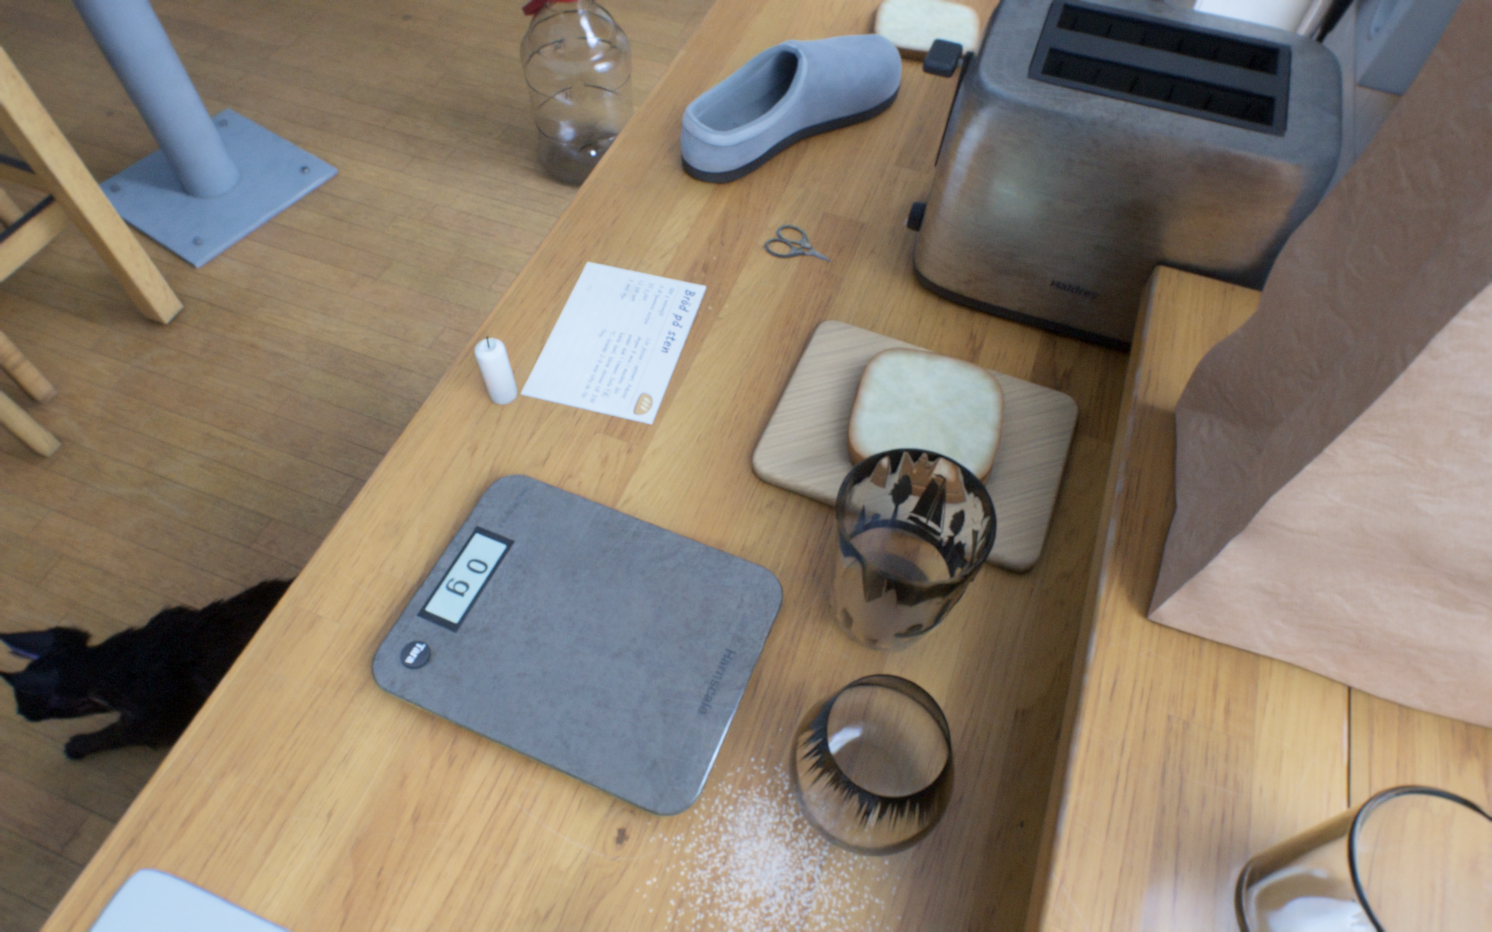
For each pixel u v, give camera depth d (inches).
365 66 95.70
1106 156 23.54
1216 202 23.41
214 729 21.52
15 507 65.43
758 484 25.60
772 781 21.08
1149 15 25.57
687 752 20.71
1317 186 22.70
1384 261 14.89
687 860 20.10
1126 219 24.68
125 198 83.02
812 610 23.49
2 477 66.81
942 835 20.48
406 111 91.60
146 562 63.18
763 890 19.79
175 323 75.41
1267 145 22.49
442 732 21.57
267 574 62.83
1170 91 24.36
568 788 20.91
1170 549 19.75
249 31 98.87
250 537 64.41
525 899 19.61
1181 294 24.54
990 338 28.79
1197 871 16.48
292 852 20.05
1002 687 22.43
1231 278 25.06
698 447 26.27
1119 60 24.33
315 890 19.63
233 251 80.18
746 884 19.85
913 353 26.40
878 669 22.63
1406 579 15.67
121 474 67.14
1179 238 24.55
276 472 67.47
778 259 30.59
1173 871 16.47
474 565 23.22
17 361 67.55
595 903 19.59
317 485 66.91
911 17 38.02
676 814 20.03
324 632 22.92
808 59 32.22
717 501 25.26
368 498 25.12
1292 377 17.23
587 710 21.21
